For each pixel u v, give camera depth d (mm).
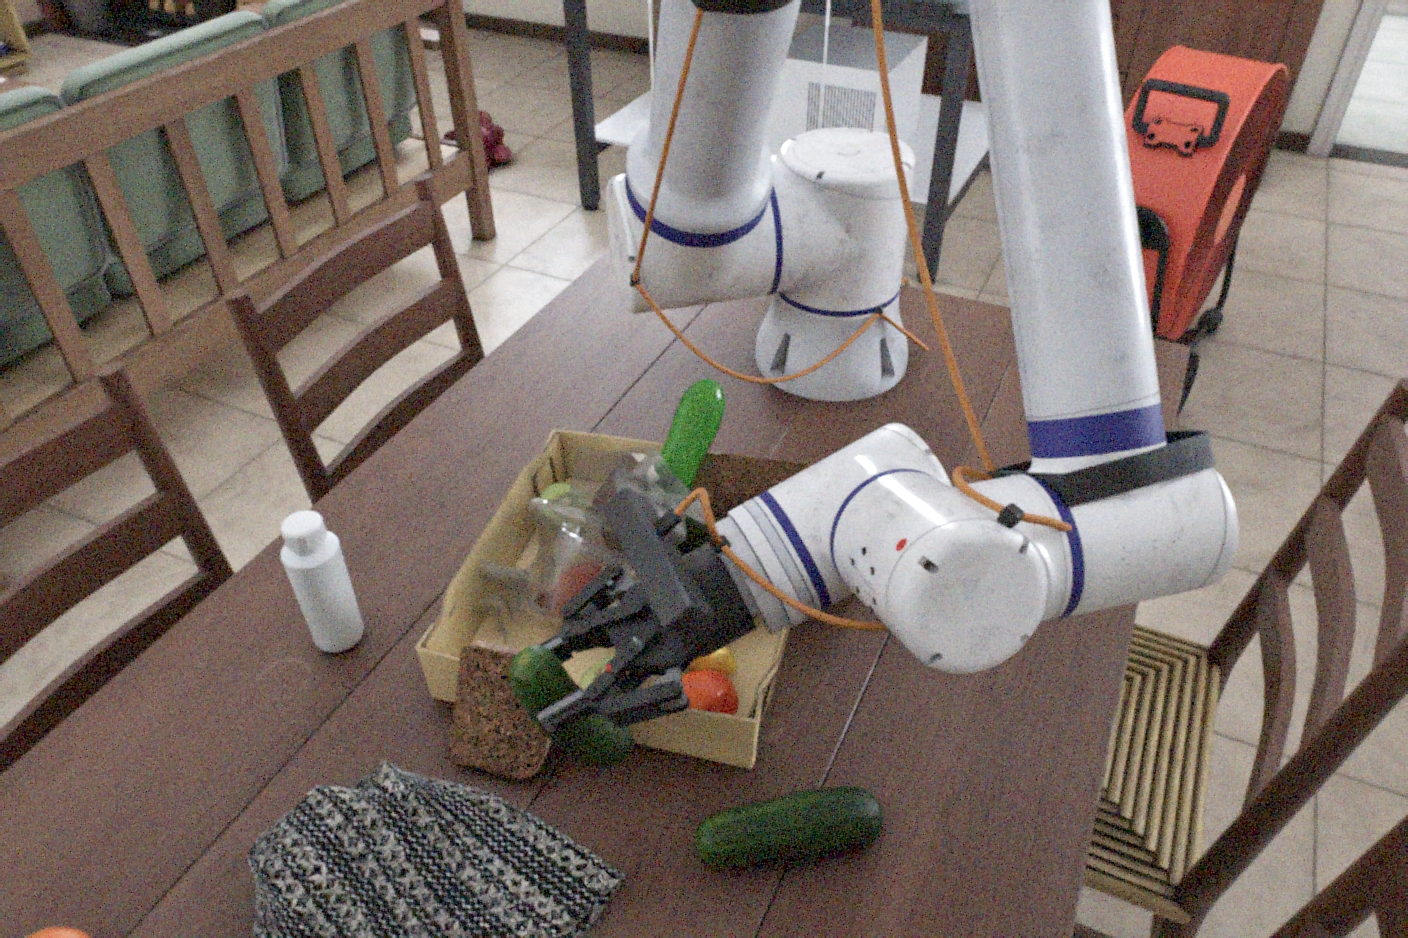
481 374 1343
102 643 1148
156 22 5059
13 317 2075
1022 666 961
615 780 869
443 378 1572
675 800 854
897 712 922
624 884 798
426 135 2885
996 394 1301
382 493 1159
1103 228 650
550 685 742
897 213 1178
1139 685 1318
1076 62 644
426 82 2824
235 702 935
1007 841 824
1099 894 1571
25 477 1035
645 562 711
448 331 2838
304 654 978
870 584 657
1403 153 3735
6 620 1041
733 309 1466
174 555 2160
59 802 857
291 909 742
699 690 871
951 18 2539
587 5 4641
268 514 2256
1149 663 1339
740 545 745
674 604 680
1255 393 2585
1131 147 2242
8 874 808
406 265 3133
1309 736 930
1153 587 671
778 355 1310
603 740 797
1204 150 2171
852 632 995
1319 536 1132
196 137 2271
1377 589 2060
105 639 1152
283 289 1278
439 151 2950
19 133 1872
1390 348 2740
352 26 2520
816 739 900
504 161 3689
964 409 733
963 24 2557
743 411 1276
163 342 2268
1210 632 1975
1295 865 1605
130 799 859
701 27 842
